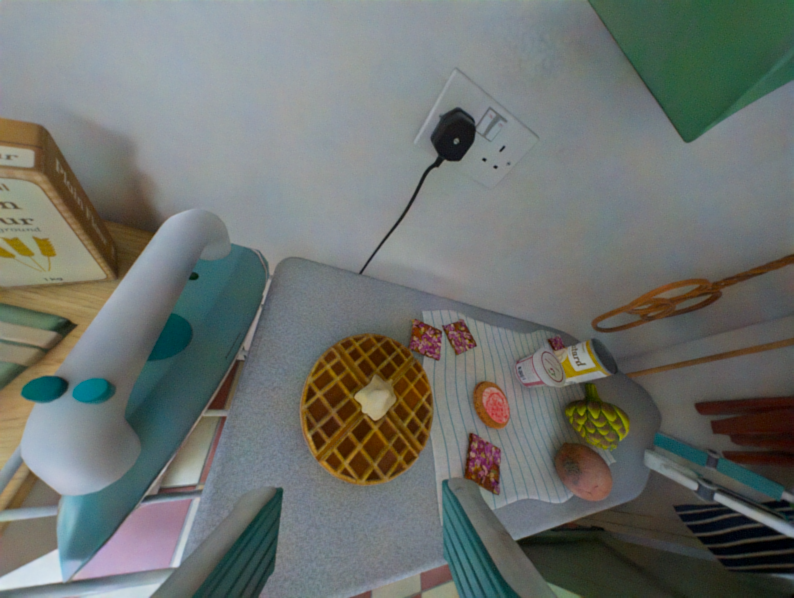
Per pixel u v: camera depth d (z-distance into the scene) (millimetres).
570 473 367
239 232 430
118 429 138
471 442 343
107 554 632
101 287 340
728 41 202
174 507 724
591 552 883
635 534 1103
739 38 201
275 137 304
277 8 216
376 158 333
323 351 313
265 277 309
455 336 438
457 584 71
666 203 426
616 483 466
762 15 193
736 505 304
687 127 249
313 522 226
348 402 285
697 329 977
